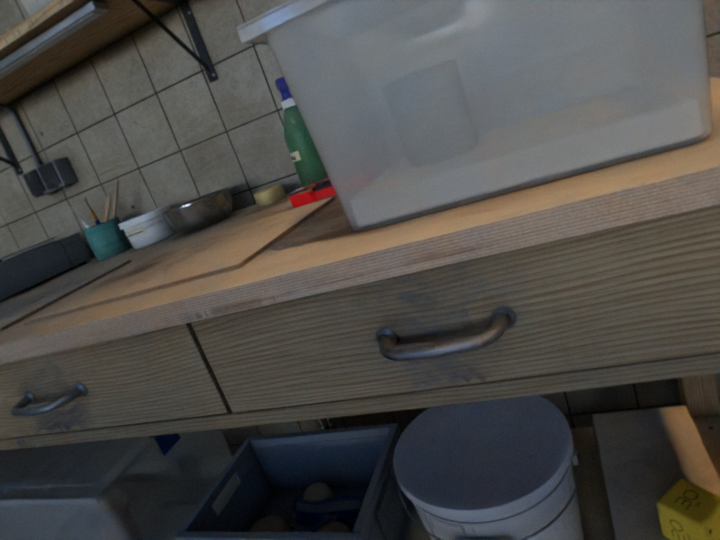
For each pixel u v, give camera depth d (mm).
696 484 781
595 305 399
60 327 593
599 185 368
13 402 708
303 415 545
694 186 326
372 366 488
